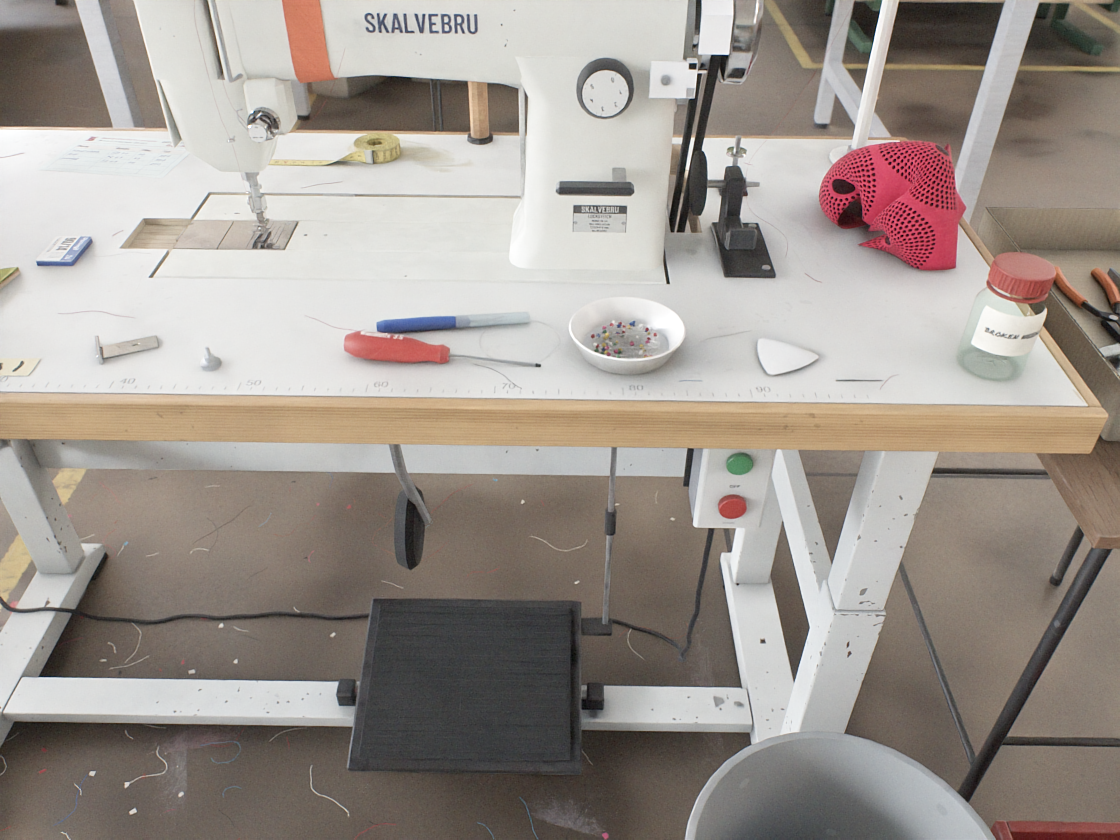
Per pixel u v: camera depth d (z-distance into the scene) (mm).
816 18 4167
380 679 1278
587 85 751
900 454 812
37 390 714
